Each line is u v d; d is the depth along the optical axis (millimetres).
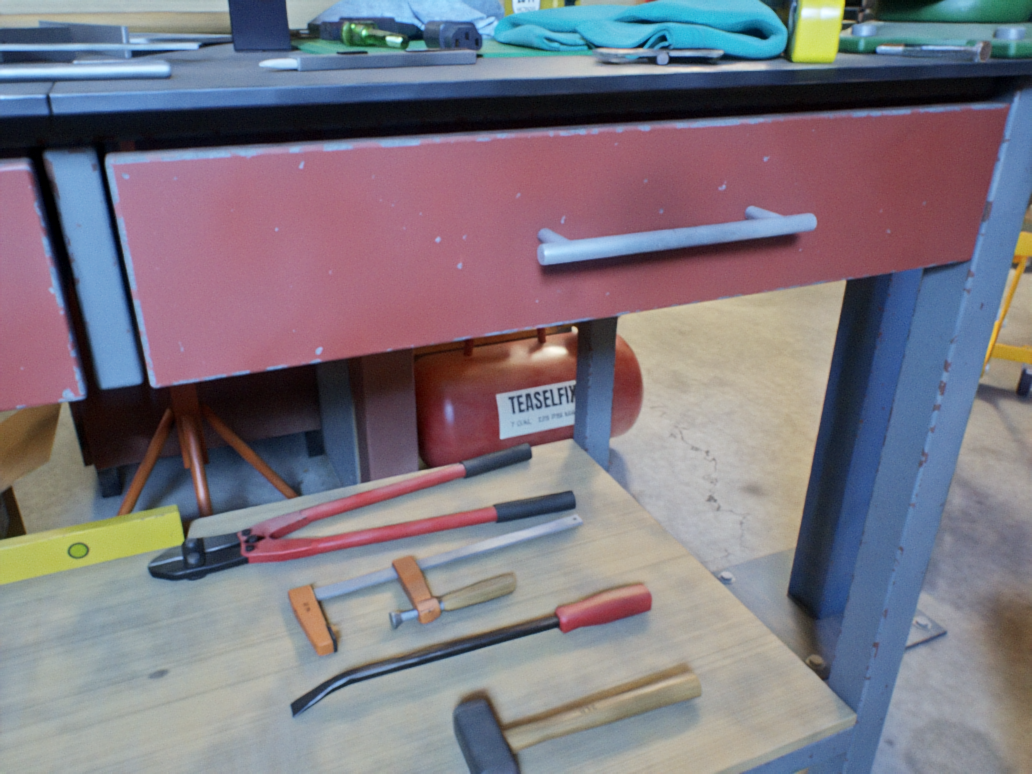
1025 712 1200
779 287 614
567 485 1341
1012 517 1652
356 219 465
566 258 480
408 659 947
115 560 1158
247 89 388
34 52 528
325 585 1111
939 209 649
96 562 1150
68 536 1119
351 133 945
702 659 990
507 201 497
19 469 1215
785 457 1863
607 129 506
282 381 1750
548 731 858
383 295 490
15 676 960
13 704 922
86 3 935
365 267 478
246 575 1129
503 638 988
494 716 910
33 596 1088
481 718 855
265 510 1272
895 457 805
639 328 2587
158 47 505
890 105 741
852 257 632
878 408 1203
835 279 634
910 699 1221
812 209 596
